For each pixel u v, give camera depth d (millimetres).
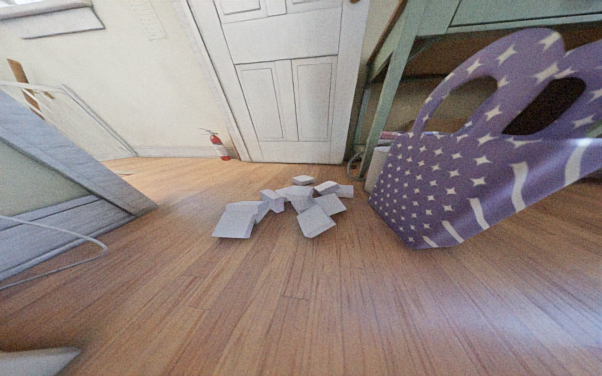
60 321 205
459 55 495
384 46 513
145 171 933
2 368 132
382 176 400
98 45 826
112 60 873
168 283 254
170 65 855
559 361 165
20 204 283
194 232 378
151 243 344
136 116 1132
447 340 183
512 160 149
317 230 330
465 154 194
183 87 935
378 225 397
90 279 262
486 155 171
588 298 225
